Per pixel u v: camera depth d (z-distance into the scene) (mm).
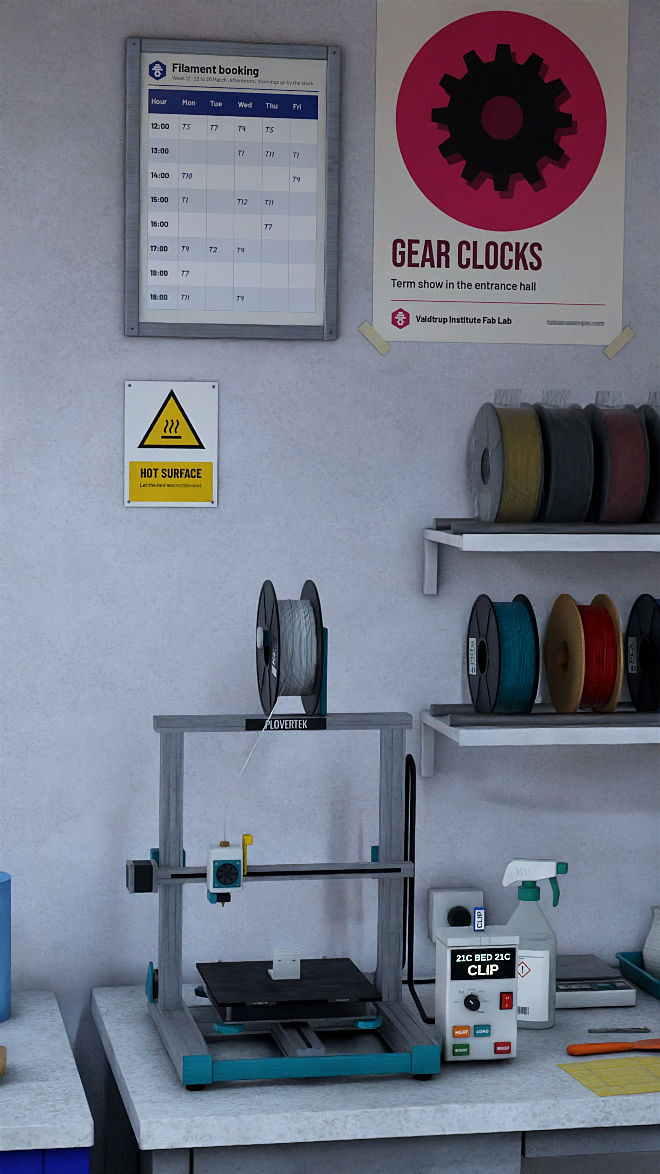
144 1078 3202
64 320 3626
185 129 3634
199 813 3731
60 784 3683
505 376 3772
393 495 3751
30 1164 3005
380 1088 3170
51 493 3644
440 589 3779
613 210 3783
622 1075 3245
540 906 3856
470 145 3728
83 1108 3062
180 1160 3060
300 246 3684
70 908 3702
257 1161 3081
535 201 3757
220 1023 3255
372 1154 3111
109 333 3641
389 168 3706
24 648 3655
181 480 3678
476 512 3697
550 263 3770
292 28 3659
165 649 3699
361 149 3696
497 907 3842
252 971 3413
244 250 3667
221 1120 3036
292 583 3730
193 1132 3029
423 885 3814
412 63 3699
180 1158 3060
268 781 3749
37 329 3619
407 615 3772
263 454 3704
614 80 3766
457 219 3734
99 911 3712
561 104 3752
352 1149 3105
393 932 3425
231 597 3713
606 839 3869
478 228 3742
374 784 3784
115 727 3693
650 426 3657
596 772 3856
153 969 3432
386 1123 3080
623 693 3855
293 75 3660
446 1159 3132
